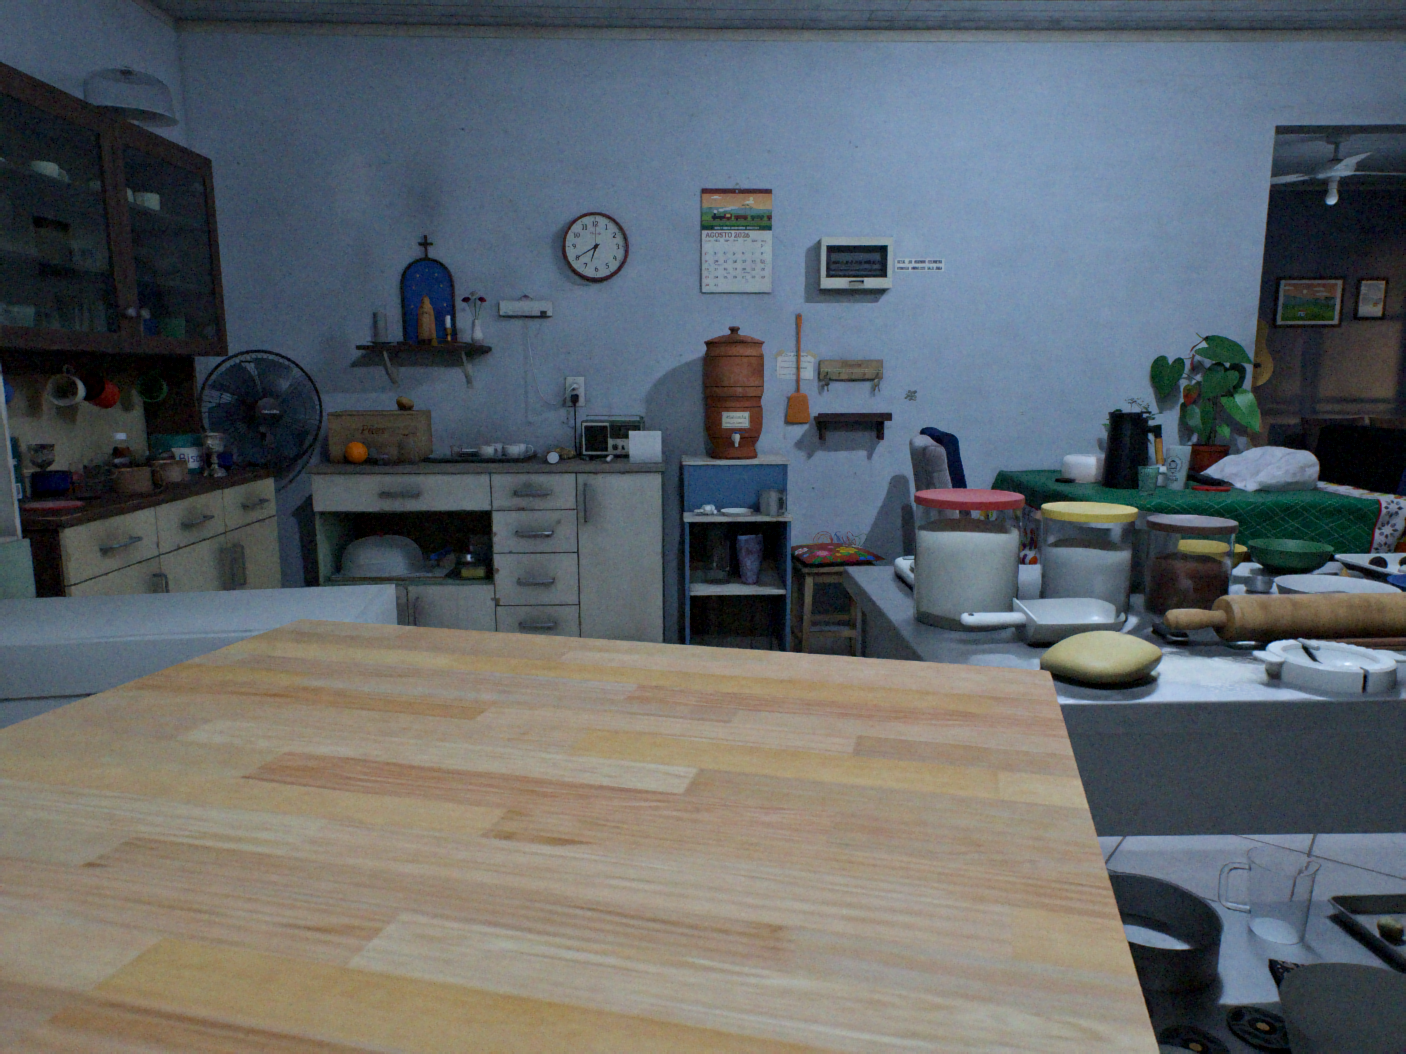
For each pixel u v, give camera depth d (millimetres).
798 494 4016
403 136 3740
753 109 3771
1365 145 5756
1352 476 3675
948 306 3917
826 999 402
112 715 742
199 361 3780
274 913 468
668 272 3856
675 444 3965
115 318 2704
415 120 3733
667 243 3838
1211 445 3935
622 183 3796
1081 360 3971
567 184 3789
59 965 430
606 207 3808
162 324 3152
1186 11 3590
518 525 3544
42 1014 398
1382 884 2273
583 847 531
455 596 3578
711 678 824
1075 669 1006
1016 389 3980
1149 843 2462
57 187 2538
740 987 410
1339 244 6977
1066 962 427
